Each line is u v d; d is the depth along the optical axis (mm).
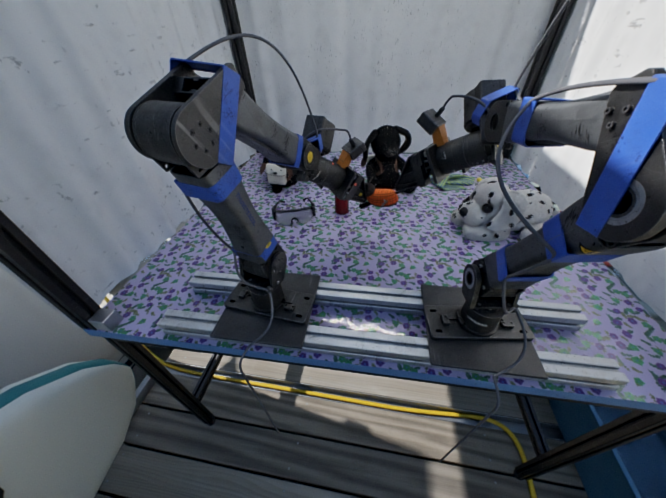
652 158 181
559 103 276
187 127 261
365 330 565
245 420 1101
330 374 1234
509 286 396
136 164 704
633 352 508
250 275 528
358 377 1219
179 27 838
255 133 362
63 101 538
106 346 1313
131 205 705
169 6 790
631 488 731
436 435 1038
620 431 573
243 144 1267
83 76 568
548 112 287
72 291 535
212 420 1087
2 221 425
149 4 710
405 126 1246
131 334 577
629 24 680
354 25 1036
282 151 430
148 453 1027
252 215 395
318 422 1086
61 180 545
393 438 1035
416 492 915
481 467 960
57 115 534
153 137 264
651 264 584
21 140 483
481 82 448
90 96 587
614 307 587
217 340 556
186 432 1076
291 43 1096
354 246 779
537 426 868
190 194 345
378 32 1035
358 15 1012
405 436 1039
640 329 544
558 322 545
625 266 650
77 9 559
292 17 1042
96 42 600
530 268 309
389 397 1150
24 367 1002
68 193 561
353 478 949
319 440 1039
